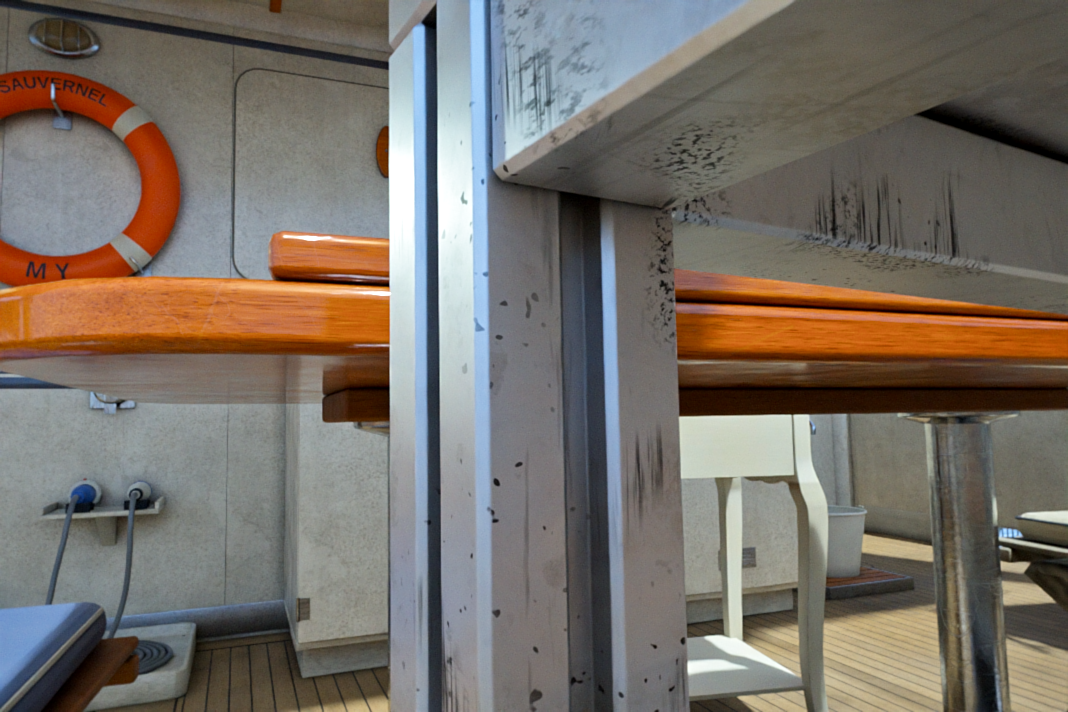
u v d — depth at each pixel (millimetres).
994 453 3568
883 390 810
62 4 2310
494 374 109
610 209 123
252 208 2463
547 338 114
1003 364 469
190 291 294
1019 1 65
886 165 167
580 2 91
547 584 111
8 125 2228
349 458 1975
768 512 2470
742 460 1501
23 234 2219
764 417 1519
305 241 312
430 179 133
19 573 2145
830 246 157
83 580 2202
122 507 2200
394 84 143
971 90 83
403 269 136
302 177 2533
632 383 122
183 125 2411
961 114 182
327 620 1920
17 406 2177
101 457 2245
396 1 143
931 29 69
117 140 2335
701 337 379
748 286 397
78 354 297
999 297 231
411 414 131
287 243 309
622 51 83
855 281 199
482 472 108
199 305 294
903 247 167
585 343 126
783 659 2045
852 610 2546
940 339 443
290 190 2514
